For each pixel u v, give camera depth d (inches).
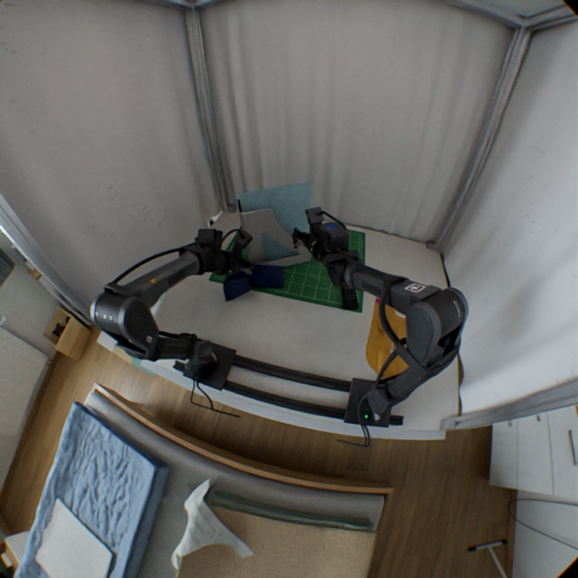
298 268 34.60
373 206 36.79
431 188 29.48
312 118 26.84
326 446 41.71
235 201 44.59
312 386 24.08
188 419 45.75
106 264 20.66
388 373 24.13
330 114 25.73
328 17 13.09
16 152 6.37
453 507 24.72
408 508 28.10
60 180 11.68
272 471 28.66
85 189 14.77
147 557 12.53
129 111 15.77
